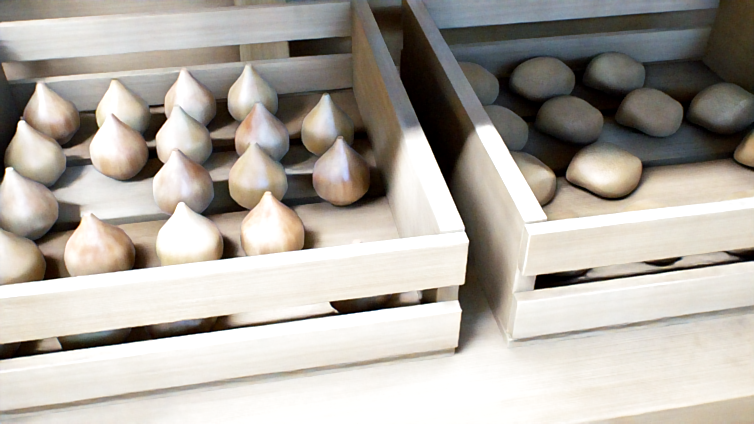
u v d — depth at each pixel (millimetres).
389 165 484
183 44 574
